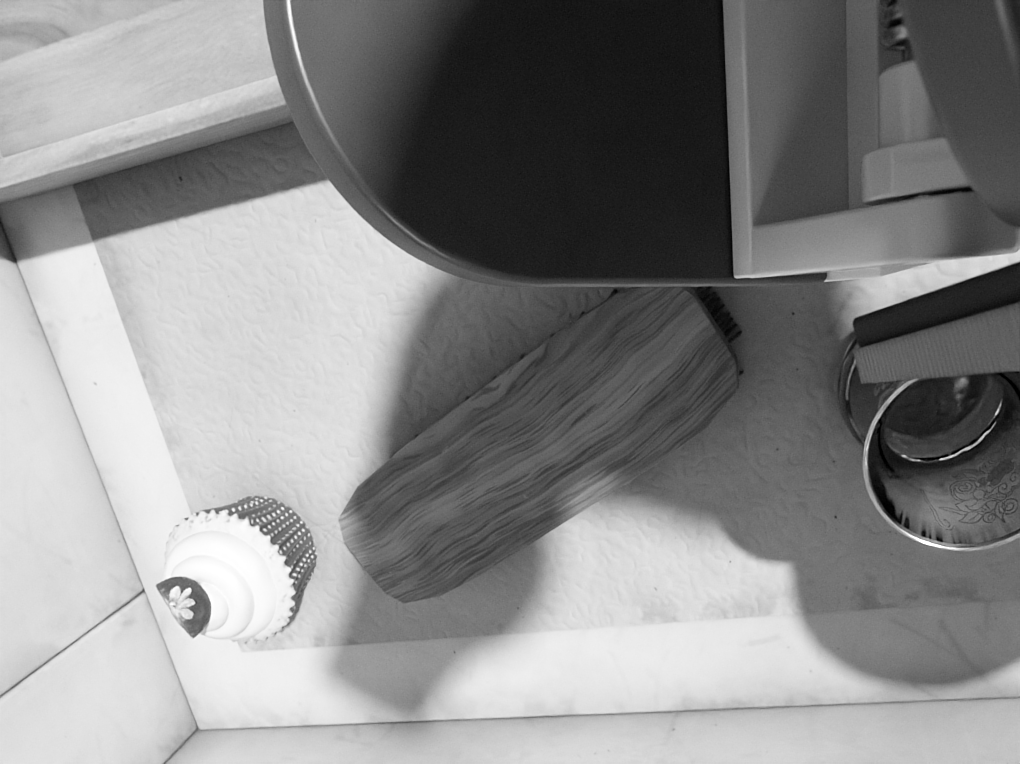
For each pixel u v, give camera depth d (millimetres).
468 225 63
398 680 459
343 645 458
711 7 71
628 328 320
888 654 389
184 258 399
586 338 325
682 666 416
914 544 367
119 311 417
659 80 70
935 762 357
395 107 60
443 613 435
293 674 474
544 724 440
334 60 57
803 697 406
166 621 482
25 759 398
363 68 58
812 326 345
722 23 71
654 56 69
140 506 458
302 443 419
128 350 425
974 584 367
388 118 60
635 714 432
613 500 392
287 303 395
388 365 394
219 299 402
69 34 362
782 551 382
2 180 347
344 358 398
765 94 71
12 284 420
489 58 63
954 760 356
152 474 448
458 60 62
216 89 356
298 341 400
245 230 387
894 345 54
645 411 330
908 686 392
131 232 400
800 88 72
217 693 493
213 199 385
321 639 460
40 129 381
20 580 406
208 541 391
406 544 376
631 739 414
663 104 70
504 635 433
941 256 59
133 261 405
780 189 73
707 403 325
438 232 62
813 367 351
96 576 449
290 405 413
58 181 371
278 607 406
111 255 407
